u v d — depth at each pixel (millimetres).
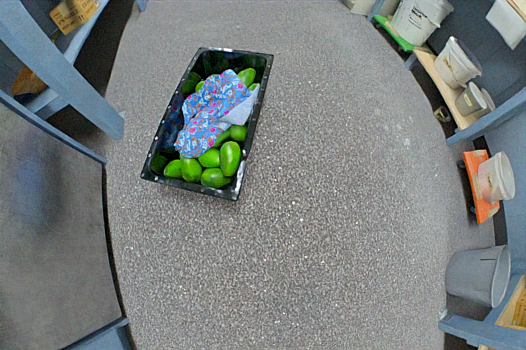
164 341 485
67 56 373
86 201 462
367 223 579
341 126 657
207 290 532
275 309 520
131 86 703
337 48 762
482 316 434
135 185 603
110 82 716
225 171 484
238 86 560
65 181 383
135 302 514
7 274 143
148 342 480
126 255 549
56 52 260
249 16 815
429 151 645
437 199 597
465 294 387
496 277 321
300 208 590
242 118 509
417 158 636
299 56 737
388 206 592
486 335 199
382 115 676
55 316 224
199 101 572
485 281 299
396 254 553
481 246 539
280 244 566
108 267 487
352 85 706
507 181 414
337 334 495
